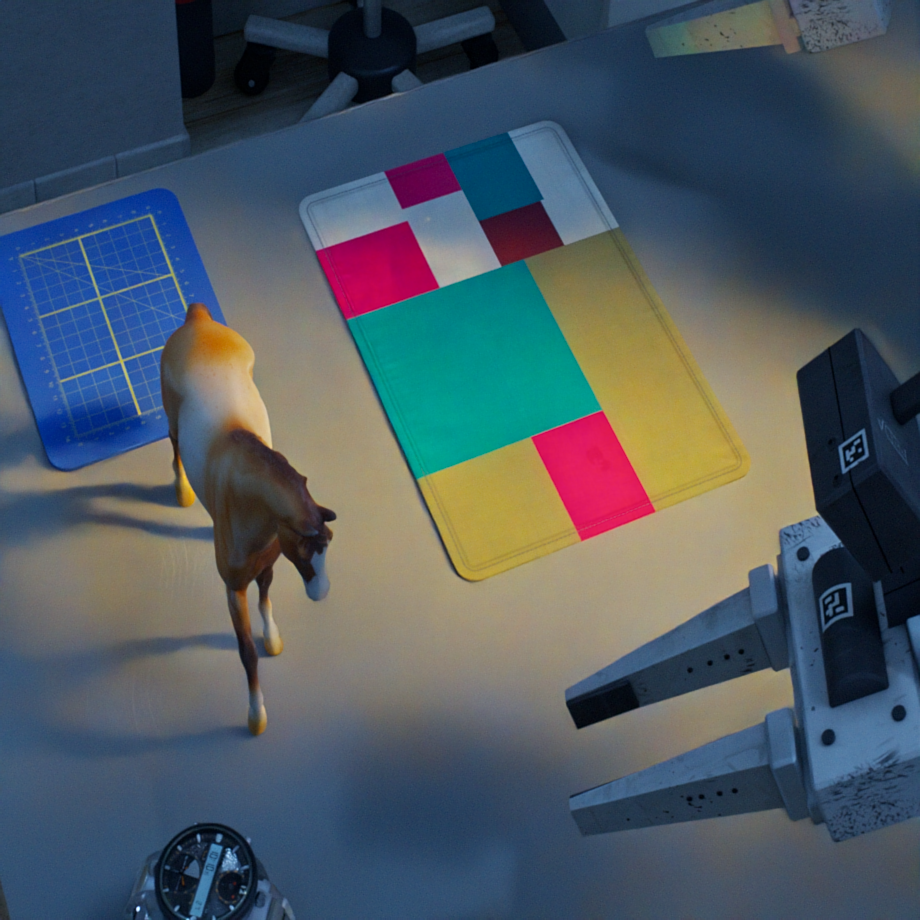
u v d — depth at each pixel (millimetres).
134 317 1265
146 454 1202
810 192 1361
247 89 2754
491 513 1183
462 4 2905
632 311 1286
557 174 1360
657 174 1366
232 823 1054
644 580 1160
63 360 1241
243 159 1360
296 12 2876
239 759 1078
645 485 1200
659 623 1142
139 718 1091
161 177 1346
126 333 1257
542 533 1175
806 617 886
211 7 2721
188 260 1297
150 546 1161
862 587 871
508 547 1168
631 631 1138
